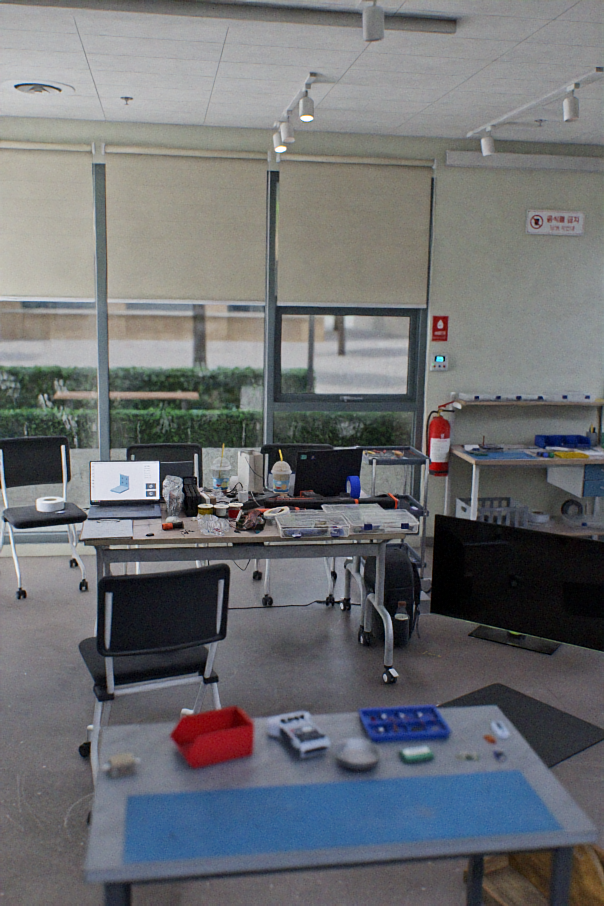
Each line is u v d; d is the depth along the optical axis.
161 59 4.006
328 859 1.664
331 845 1.681
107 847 1.664
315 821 1.756
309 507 4.278
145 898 2.587
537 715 3.758
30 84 4.519
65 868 2.714
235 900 2.586
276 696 3.904
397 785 1.892
